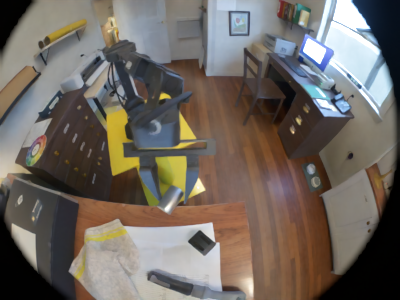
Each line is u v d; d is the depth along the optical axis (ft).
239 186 4.181
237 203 1.190
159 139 0.426
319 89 3.265
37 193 0.826
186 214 1.153
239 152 4.937
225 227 1.061
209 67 7.728
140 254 0.906
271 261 2.578
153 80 0.715
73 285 0.508
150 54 8.859
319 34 3.360
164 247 0.962
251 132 5.461
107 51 1.123
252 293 0.620
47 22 1.820
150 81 0.730
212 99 6.747
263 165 4.560
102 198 3.458
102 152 3.872
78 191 2.575
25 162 1.488
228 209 1.162
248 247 0.922
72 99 2.536
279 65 4.345
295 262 2.350
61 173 2.086
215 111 6.232
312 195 3.617
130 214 1.141
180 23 7.460
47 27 1.909
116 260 0.727
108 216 1.109
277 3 4.304
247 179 4.302
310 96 3.067
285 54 5.274
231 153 4.929
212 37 6.266
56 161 1.992
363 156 2.261
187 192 0.745
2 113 1.004
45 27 1.834
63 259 0.605
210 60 7.365
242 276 0.752
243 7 4.830
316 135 3.415
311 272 1.915
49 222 0.681
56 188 2.808
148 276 0.716
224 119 5.925
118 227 1.015
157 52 8.789
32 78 1.722
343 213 2.198
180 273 0.810
